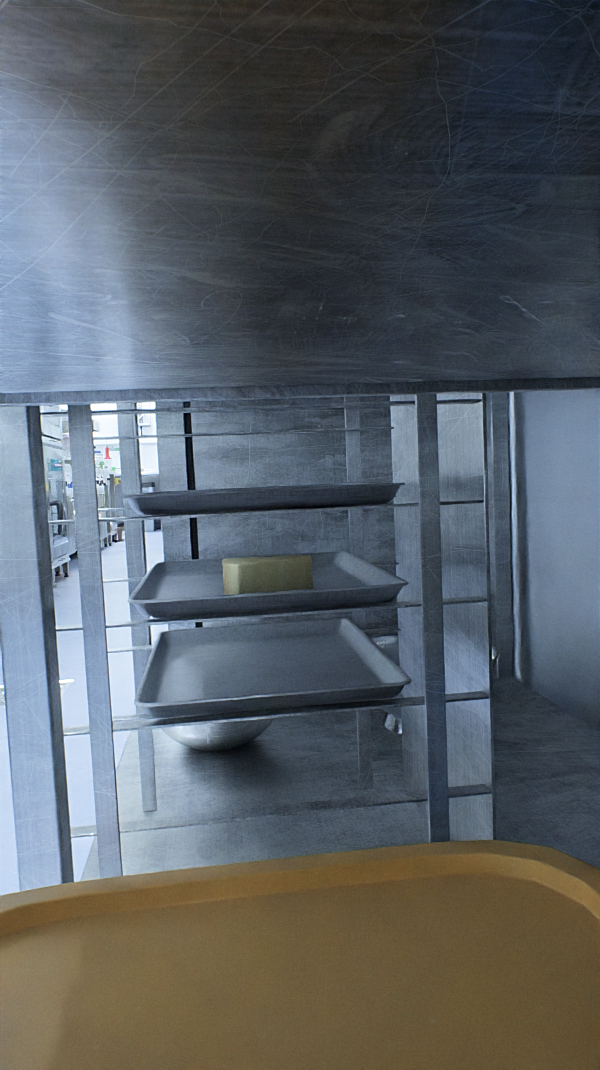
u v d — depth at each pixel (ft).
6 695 1.834
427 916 0.806
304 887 0.870
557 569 4.493
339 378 1.593
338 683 2.358
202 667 2.645
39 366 1.272
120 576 17.257
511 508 5.134
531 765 3.430
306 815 3.021
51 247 0.657
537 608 4.804
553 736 3.790
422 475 2.073
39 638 1.834
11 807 4.802
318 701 2.126
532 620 4.890
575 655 4.325
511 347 1.295
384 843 2.761
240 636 3.087
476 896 0.840
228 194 0.555
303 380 1.599
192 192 0.548
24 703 1.841
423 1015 0.659
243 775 3.465
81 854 4.140
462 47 0.377
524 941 0.756
